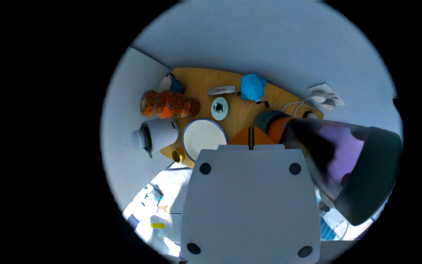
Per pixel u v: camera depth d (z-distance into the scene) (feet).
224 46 0.479
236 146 0.219
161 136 0.588
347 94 0.451
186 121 0.941
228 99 0.964
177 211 0.723
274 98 1.028
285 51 0.418
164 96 0.369
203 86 0.882
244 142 0.242
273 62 0.611
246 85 0.638
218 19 0.167
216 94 0.890
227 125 1.028
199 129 0.971
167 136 0.688
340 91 0.497
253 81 0.614
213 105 0.865
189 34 0.241
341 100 0.588
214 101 0.865
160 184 4.108
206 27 0.221
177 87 0.658
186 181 1.292
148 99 0.233
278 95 1.025
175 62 0.647
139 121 0.494
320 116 1.174
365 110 0.370
